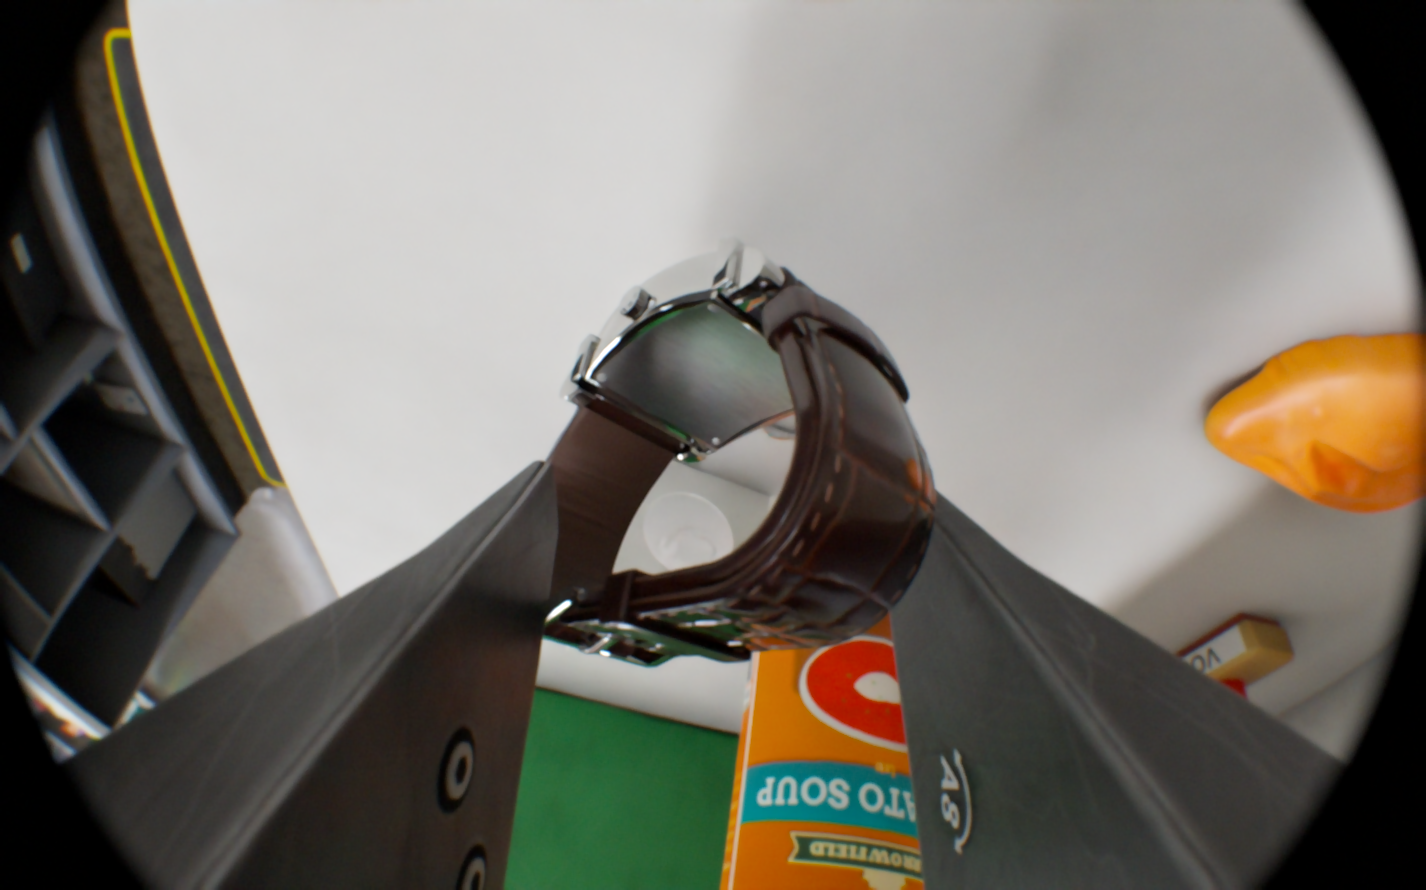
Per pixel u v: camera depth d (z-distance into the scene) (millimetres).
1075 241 134
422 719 54
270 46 129
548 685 375
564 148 138
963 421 176
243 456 1978
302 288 180
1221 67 103
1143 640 50
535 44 123
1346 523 179
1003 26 108
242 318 193
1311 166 111
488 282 168
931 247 141
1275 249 125
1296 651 236
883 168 131
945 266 144
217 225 167
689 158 136
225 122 144
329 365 202
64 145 1136
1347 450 136
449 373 196
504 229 156
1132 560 208
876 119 124
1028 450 180
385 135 142
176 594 1943
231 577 2754
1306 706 270
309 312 186
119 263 1417
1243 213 122
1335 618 216
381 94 135
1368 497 144
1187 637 238
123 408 1655
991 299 148
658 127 132
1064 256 137
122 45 1011
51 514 1515
